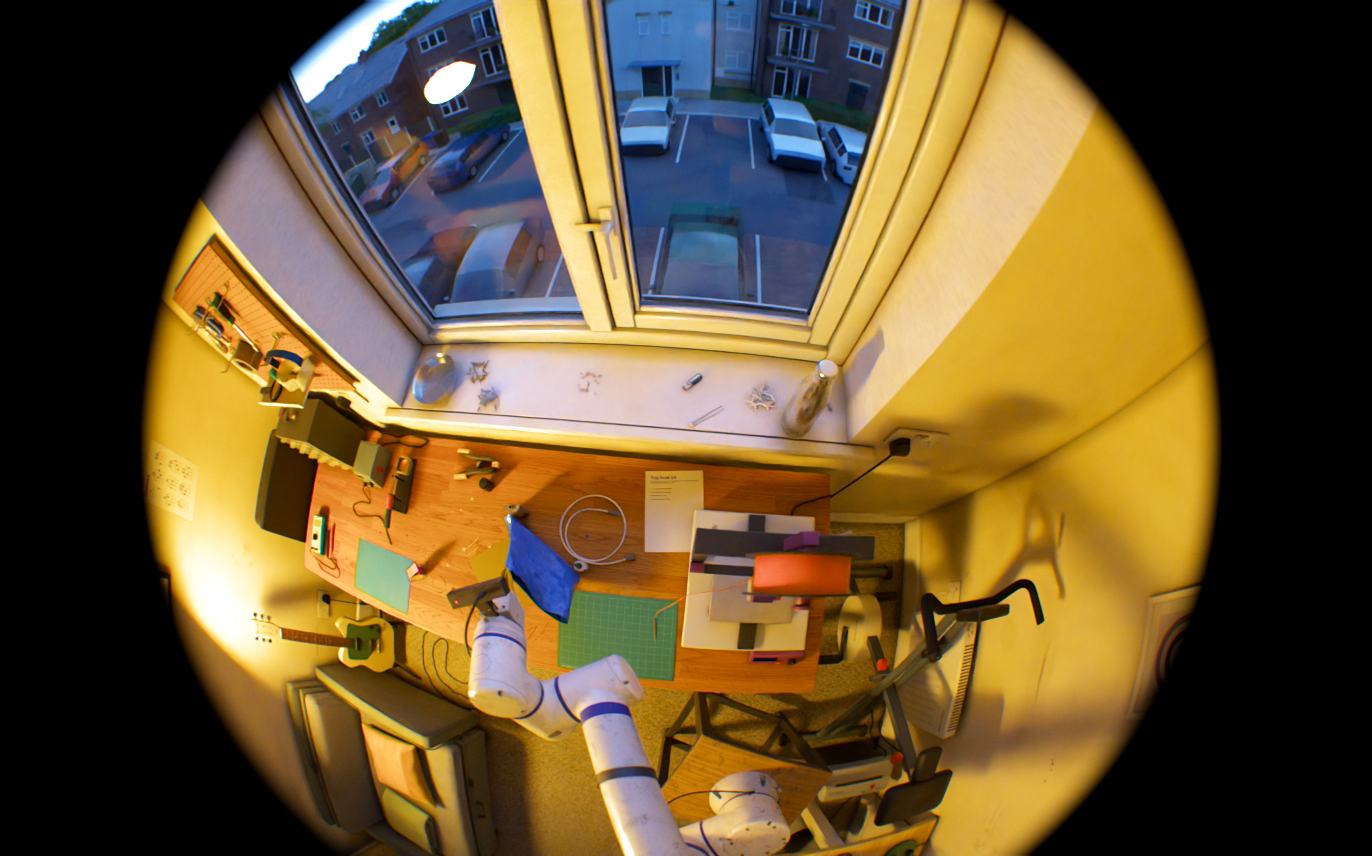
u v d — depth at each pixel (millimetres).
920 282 548
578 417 941
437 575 992
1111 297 254
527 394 963
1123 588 385
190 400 437
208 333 390
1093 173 127
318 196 408
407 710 1122
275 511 838
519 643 592
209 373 532
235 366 683
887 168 435
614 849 1190
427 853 712
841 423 928
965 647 976
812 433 921
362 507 1054
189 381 420
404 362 949
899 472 1086
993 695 783
